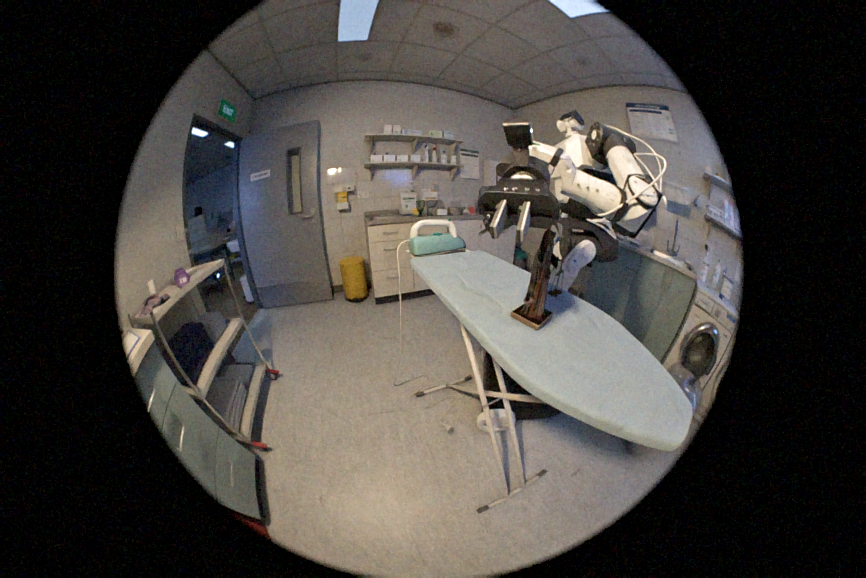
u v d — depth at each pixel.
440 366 1.282
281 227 1.678
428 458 0.654
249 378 0.786
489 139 2.367
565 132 0.533
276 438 0.574
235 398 0.542
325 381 1.083
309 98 1.404
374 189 2.115
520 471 0.451
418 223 0.816
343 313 1.901
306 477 0.422
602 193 0.256
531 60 0.976
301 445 0.599
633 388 0.146
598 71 0.643
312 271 1.958
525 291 0.492
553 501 0.269
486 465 0.588
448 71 1.478
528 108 2.036
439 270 0.645
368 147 1.914
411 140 2.008
